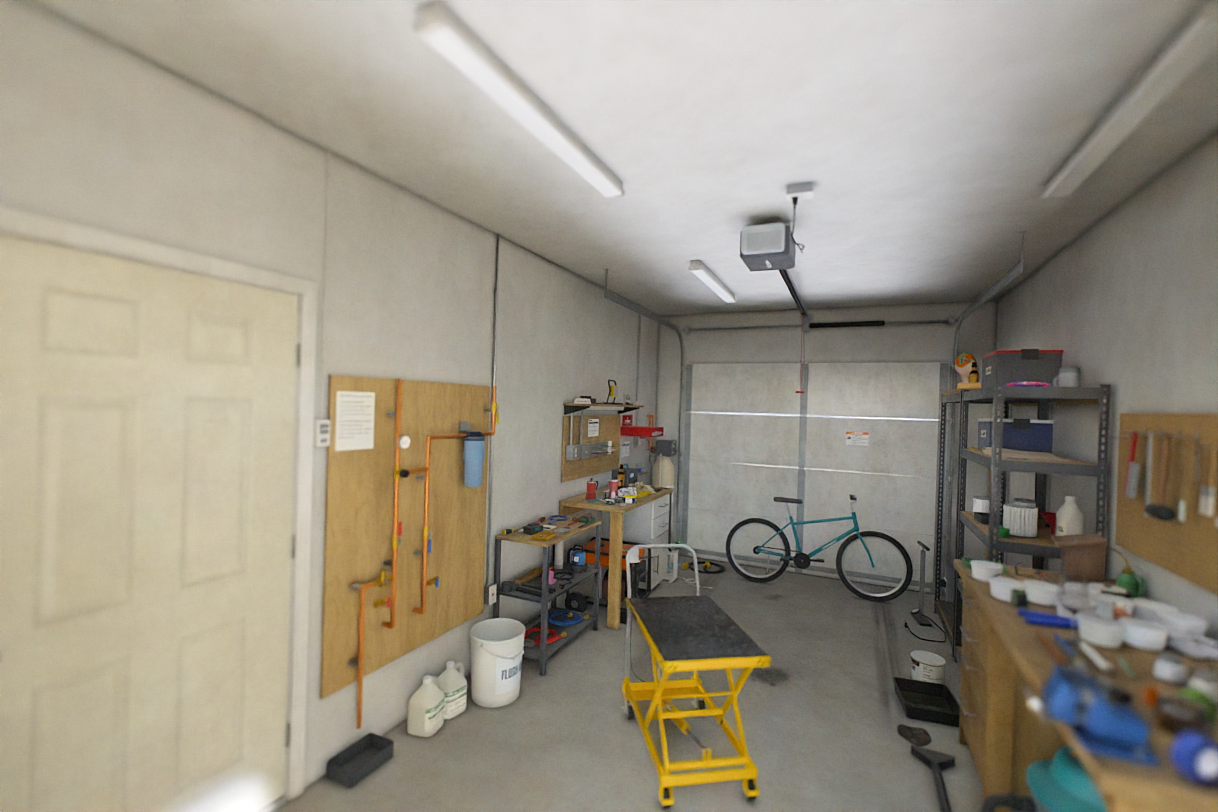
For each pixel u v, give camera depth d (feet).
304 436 7.140
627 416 17.443
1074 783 5.795
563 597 13.895
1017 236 10.055
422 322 9.086
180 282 5.824
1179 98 5.627
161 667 5.771
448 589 9.791
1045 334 11.570
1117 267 8.470
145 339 5.553
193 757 6.085
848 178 7.773
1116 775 3.660
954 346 15.867
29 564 4.820
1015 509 9.376
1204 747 3.588
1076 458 9.771
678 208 9.142
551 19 4.735
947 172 7.489
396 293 8.555
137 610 5.560
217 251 6.150
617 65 5.347
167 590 5.799
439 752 8.168
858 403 16.949
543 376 12.677
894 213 9.079
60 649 5.027
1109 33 4.710
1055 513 9.793
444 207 9.431
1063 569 8.106
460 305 9.946
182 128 5.800
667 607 8.834
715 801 7.324
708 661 7.033
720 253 11.724
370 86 5.837
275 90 5.971
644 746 8.458
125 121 5.351
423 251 9.059
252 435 6.570
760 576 16.613
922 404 16.206
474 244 10.257
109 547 5.337
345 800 7.143
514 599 11.849
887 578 16.559
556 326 13.160
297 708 7.167
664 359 19.871
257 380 6.604
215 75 5.726
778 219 9.527
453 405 9.766
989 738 7.146
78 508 5.114
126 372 5.416
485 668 9.370
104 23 4.971
